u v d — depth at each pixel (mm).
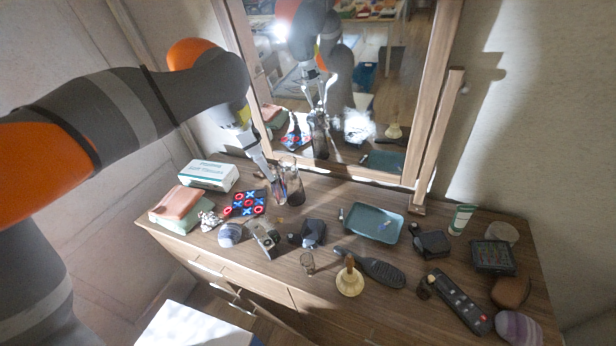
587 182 666
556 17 485
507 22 518
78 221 925
